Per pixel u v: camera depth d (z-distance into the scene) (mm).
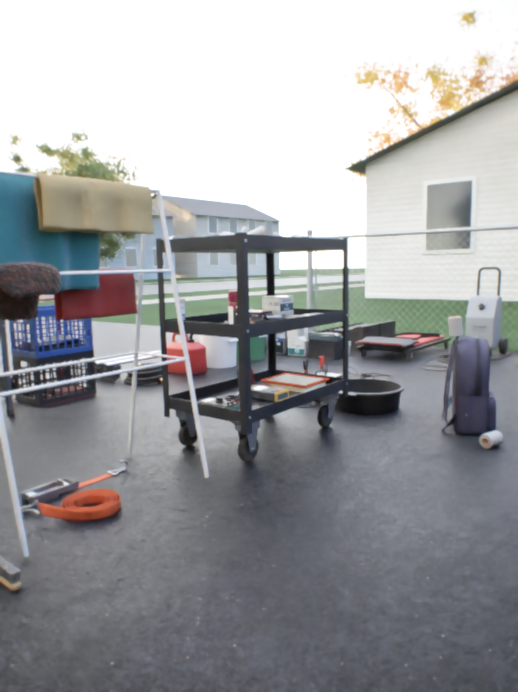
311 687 948
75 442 2345
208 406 2072
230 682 964
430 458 2060
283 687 949
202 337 4021
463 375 2291
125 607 1186
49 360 2996
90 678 979
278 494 1765
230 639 1077
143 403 3007
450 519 1564
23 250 1541
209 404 2138
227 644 1063
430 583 1251
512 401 2875
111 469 2018
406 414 2673
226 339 3996
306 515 1611
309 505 1678
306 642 1063
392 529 1513
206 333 2029
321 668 993
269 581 1275
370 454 2119
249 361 1942
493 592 1210
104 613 1167
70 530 1546
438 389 3189
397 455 2101
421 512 1613
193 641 1073
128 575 1312
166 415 2226
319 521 1571
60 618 1152
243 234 1865
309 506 1671
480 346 2316
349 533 1496
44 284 1464
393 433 2377
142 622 1134
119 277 1885
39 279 1460
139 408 2900
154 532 1526
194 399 1888
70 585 1274
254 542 1459
